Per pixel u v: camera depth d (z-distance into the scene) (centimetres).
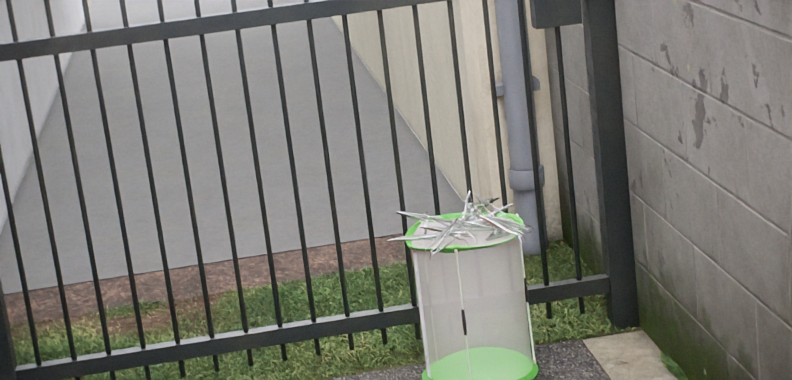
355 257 585.3
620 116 461.8
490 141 560.7
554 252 558.8
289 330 467.2
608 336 475.3
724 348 398.4
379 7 446.1
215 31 441.6
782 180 337.8
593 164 509.0
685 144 404.3
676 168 415.6
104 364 462.3
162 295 568.6
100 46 438.5
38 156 445.4
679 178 414.2
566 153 466.1
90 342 525.4
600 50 455.8
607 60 456.9
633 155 457.4
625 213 469.7
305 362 484.2
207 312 463.7
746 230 366.3
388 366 472.8
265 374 477.9
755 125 349.6
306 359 486.5
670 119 414.3
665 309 447.8
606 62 457.0
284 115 451.7
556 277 534.1
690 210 408.6
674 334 441.8
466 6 561.2
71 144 445.6
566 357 462.7
